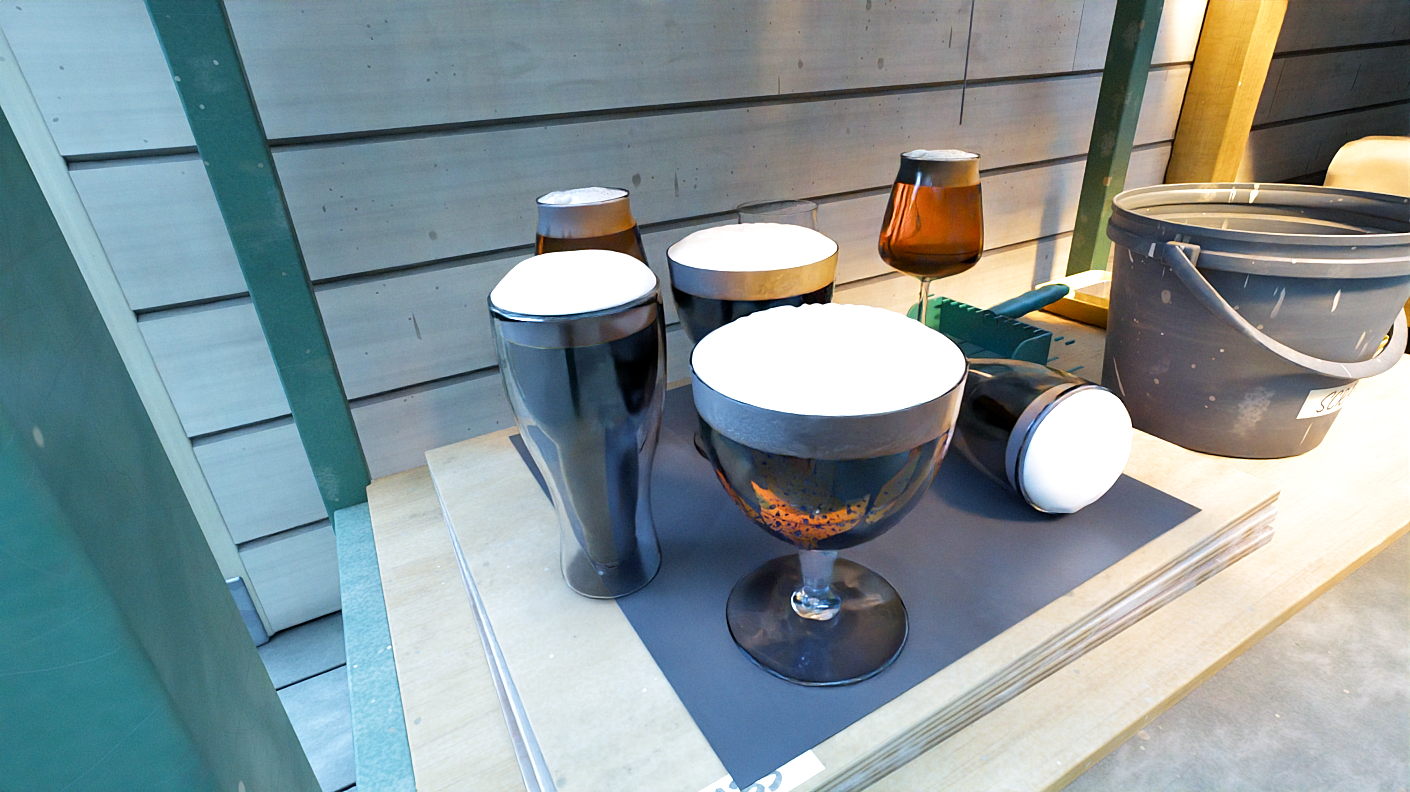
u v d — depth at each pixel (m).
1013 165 0.980
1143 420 0.586
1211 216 0.637
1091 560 0.400
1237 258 0.479
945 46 0.843
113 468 0.081
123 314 0.546
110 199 0.518
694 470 0.514
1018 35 0.893
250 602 0.677
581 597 0.398
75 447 0.073
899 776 0.325
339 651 0.686
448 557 0.494
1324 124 1.367
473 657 0.407
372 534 0.549
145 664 0.076
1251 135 1.254
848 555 0.417
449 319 0.673
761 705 0.323
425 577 0.475
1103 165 0.931
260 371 0.609
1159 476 0.475
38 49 0.472
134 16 0.488
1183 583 0.413
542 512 0.477
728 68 0.717
